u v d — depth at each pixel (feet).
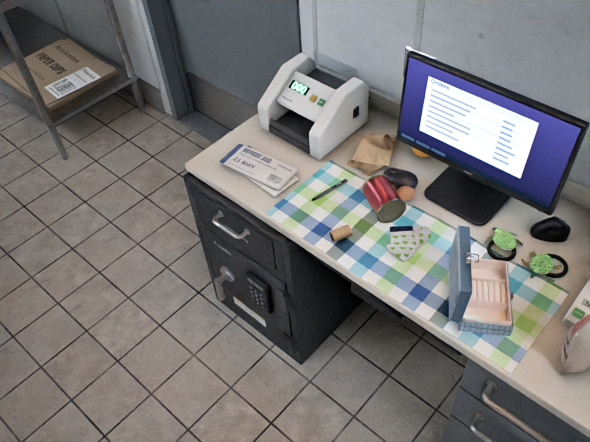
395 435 6.721
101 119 10.818
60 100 9.772
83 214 9.230
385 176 5.676
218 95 9.942
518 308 4.925
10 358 7.575
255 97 9.227
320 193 5.876
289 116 6.572
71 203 9.402
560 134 4.650
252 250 6.218
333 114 5.990
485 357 4.641
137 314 7.950
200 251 8.640
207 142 10.271
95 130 10.614
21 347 7.678
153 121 10.720
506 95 4.791
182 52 9.918
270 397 7.085
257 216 5.840
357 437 6.723
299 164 6.210
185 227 8.968
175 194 9.447
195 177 6.319
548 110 4.618
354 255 5.367
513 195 5.289
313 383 7.187
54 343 7.699
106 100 11.202
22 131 10.672
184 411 7.009
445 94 5.193
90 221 9.124
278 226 5.658
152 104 10.998
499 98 4.847
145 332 7.757
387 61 6.424
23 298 8.198
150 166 9.914
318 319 7.053
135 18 9.610
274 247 5.839
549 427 4.699
